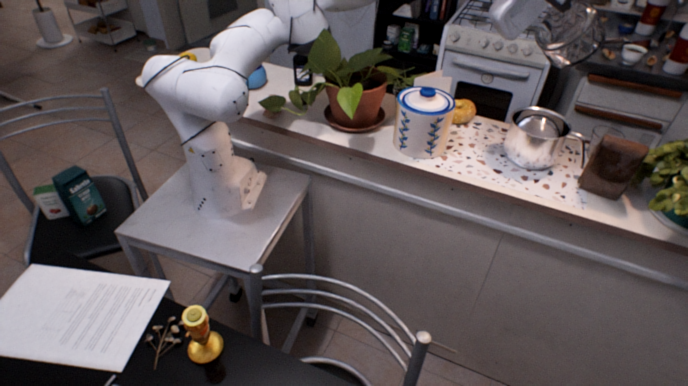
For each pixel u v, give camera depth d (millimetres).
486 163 1131
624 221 982
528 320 1312
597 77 1732
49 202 1455
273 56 3298
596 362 1298
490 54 1995
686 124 1725
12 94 3042
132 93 3114
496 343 1445
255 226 1075
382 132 1228
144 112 2924
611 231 981
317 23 1020
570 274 1138
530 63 1945
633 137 1841
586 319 1210
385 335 1713
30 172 2399
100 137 2680
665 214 992
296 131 1216
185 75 867
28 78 3229
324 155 1254
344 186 1297
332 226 1436
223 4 3993
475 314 1400
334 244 1492
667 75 1630
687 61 1606
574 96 1842
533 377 1472
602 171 1007
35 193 1427
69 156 2522
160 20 3561
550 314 1257
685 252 935
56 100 3001
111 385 682
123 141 1565
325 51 1018
